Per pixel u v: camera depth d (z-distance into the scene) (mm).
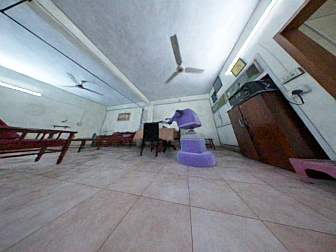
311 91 665
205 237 255
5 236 261
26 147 791
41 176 668
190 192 464
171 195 441
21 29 1256
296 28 793
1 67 1878
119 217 321
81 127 3235
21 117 2056
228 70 1704
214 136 2582
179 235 261
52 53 1615
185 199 412
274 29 876
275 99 877
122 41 1421
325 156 634
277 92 898
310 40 717
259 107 961
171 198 419
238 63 1402
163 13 1103
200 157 896
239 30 1284
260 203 384
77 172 742
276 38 862
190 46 1506
